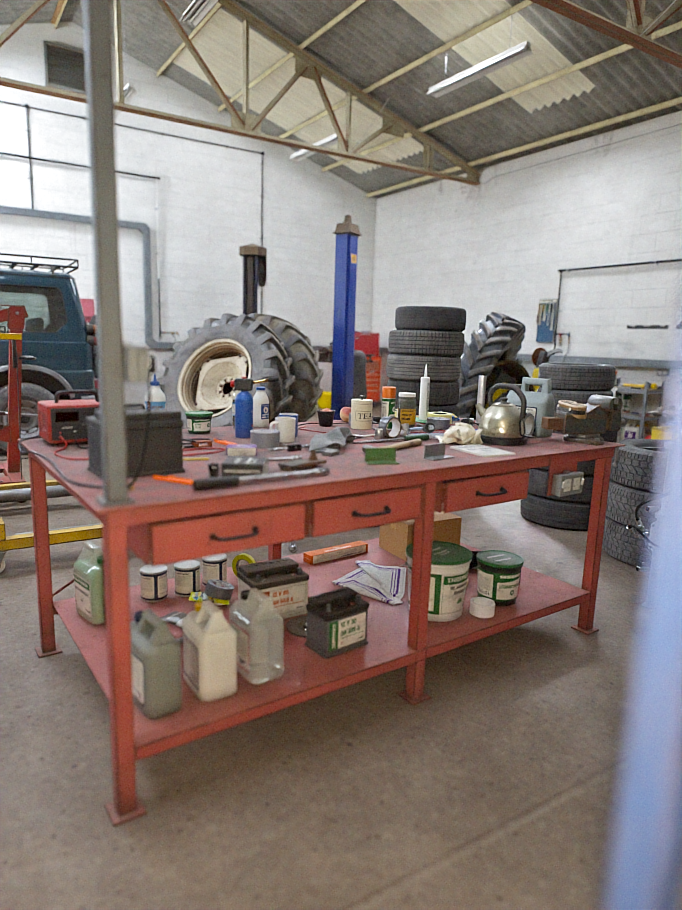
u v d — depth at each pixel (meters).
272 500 1.799
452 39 7.349
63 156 9.473
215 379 6.922
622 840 0.483
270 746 2.026
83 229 9.791
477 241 10.278
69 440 2.318
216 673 1.904
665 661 0.442
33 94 9.133
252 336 6.572
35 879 1.510
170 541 1.630
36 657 2.534
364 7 7.200
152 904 1.453
